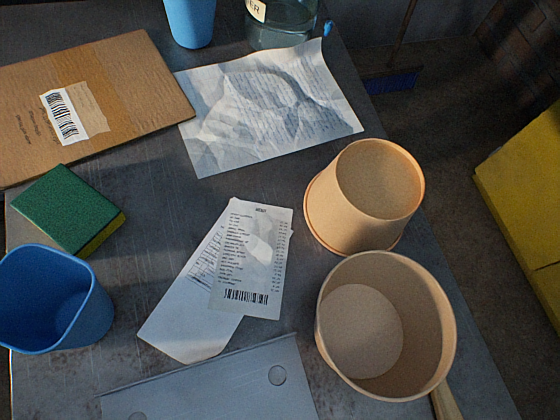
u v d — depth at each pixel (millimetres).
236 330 347
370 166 357
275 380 335
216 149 421
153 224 377
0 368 986
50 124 400
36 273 282
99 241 355
